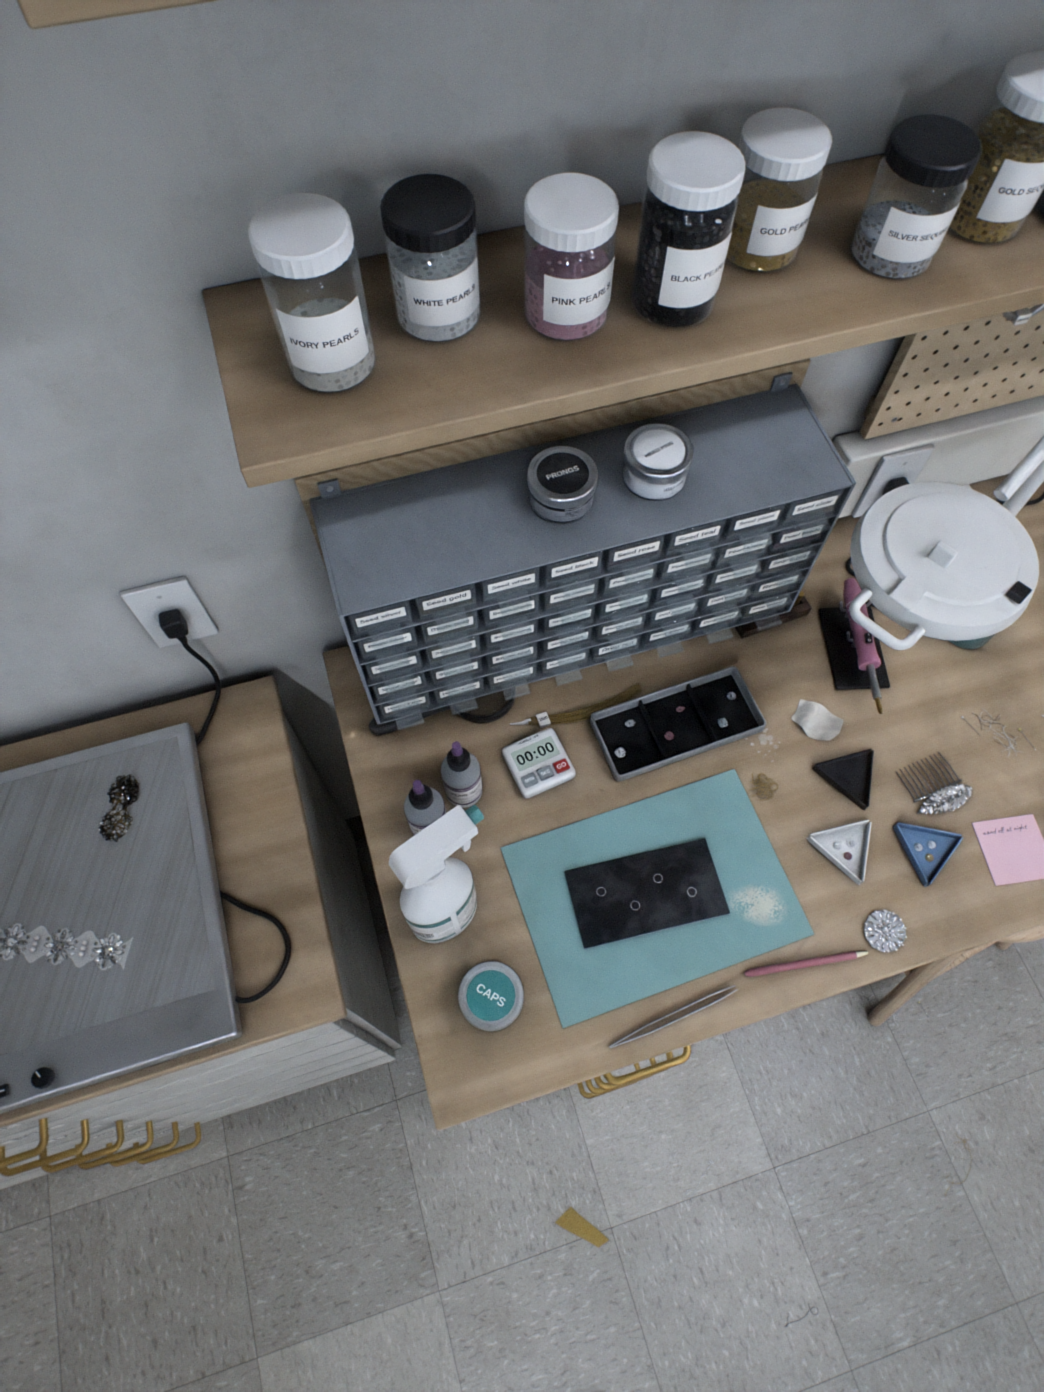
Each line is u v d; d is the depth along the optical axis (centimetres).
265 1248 150.3
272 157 60.8
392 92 59.4
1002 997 169.1
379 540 86.9
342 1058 132.3
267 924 100.9
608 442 92.5
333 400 62.7
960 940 98.8
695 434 93.1
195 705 112.9
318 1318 146.0
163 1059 92.5
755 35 63.5
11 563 86.5
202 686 116.0
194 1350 144.0
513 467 91.0
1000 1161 156.9
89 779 105.3
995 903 100.7
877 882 101.6
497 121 63.3
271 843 105.1
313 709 130.5
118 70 53.6
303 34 54.9
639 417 93.3
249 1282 148.1
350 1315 146.2
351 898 142.5
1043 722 110.6
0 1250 149.8
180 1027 93.2
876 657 108.9
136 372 72.2
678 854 102.2
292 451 60.6
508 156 65.8
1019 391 108.0
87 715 113.8
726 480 90.5
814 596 118.5
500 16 57.4
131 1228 151.4
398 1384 142.3
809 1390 142.4
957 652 114.9
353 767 107.2
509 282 68.1
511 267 68.8
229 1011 93.9
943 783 107.0
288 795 107.7
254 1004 97.1
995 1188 155.1
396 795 105.7
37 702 108.0
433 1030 94.2
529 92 62.2
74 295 65.0
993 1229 152.4
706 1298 147.7
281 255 53.1
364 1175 155.2
